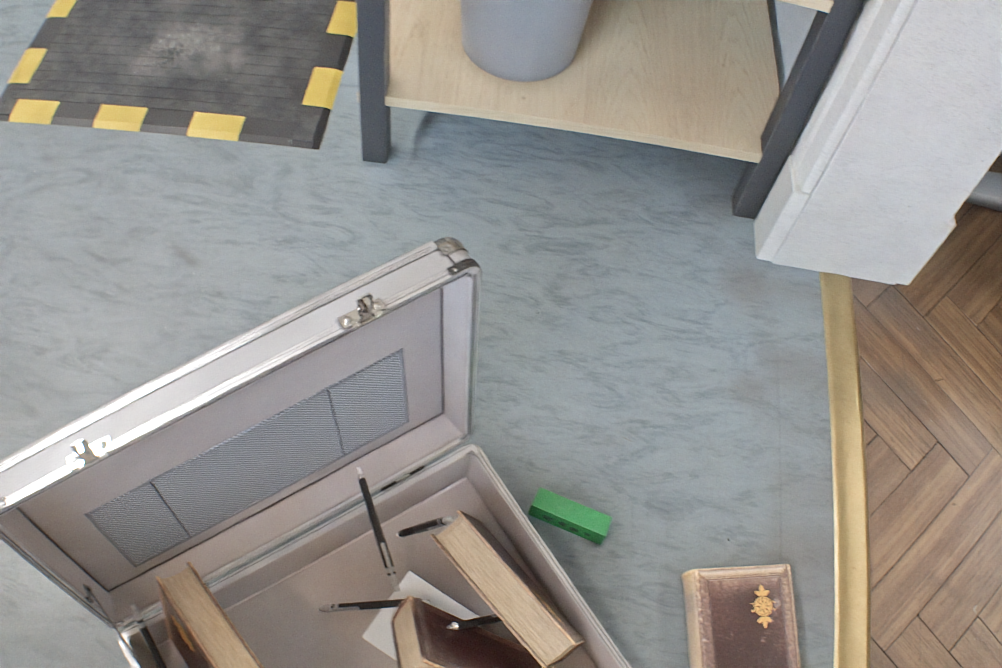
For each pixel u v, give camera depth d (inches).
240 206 48.25
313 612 37.85
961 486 43.79
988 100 36.08
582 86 47.26
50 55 52.84
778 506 42.48
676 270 48.68
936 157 39.98
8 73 52.09
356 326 27.62
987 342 48.46
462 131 52.12
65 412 41.43
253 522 36.64
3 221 46.49
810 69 40.32
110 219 47.14
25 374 42.15
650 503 42.08
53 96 51.09
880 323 48.38
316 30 55.16
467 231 48.68
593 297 47.36
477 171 50.75
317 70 53.40
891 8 33.63
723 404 44.97
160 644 36.30
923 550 41.80
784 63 50.73
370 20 41.07
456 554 35.40
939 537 42.21
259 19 55.40
